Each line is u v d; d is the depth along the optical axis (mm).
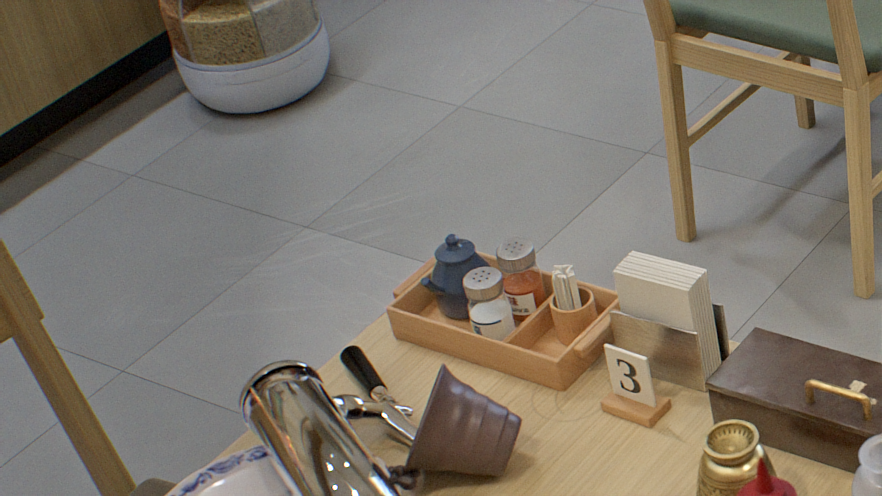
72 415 2142
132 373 3104
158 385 3072
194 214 3475
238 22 3597
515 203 3419
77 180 3605
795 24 2964
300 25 3691
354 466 1609
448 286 1903
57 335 3206
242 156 3626
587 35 3903
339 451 1625
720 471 1620
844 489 1694
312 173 3556
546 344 1889
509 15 4000
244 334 3165
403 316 1895
